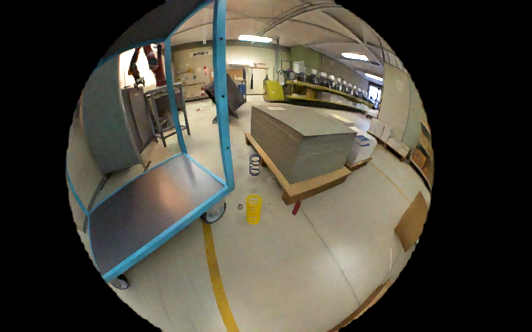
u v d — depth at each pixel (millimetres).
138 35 172
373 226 549
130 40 164
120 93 559
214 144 1442
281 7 1378
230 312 296
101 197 672
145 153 1325
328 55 4337
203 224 656
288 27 2599
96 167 719
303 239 580
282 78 3775
